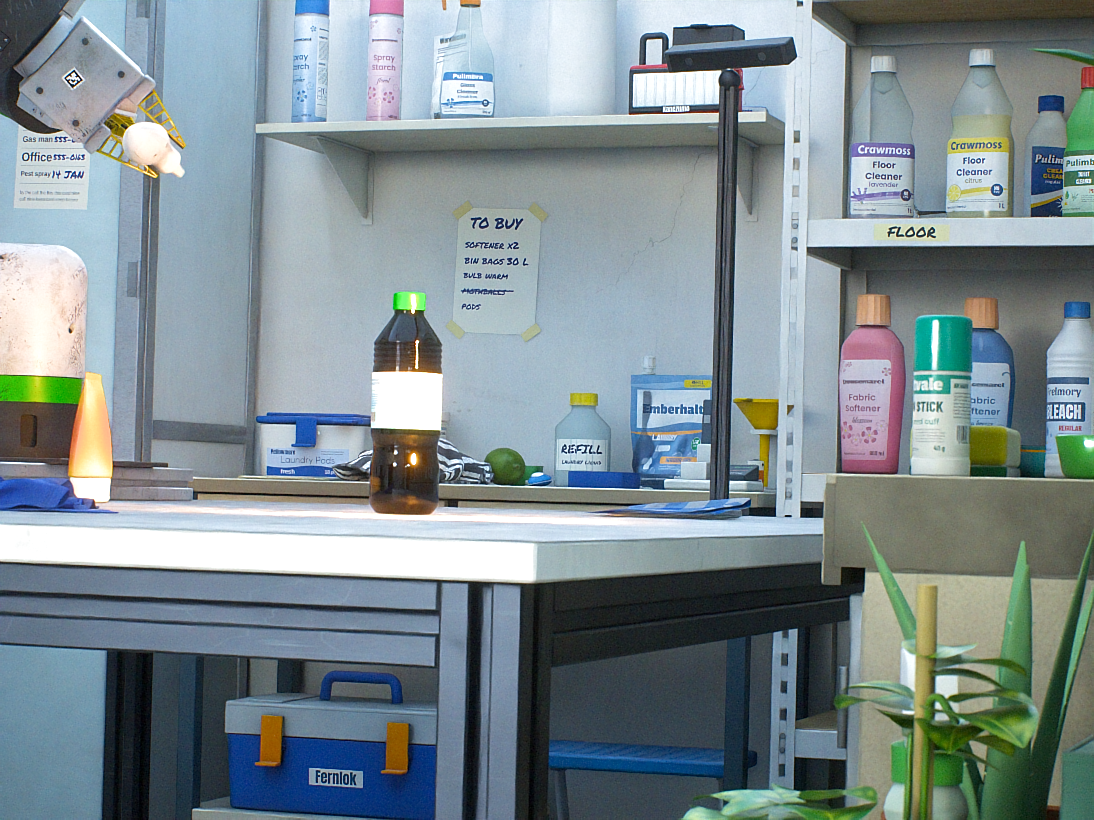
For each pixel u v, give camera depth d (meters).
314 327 4.530
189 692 4.125
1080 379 3.735
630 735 4.313
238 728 4.126
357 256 4.508
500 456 4.188
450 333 4.445
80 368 3.081
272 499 4.069
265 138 4.575
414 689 4.443
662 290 4.323
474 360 4.429
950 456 1.551
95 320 4.187
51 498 1.952
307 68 4.296
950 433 1.551
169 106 4.242
